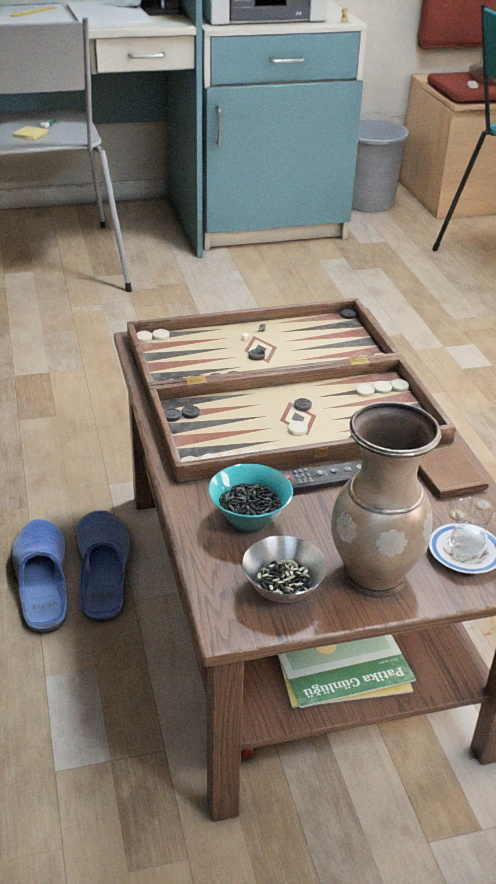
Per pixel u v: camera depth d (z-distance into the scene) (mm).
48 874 1484
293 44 2983
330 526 1508
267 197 3238
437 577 1421
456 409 2560
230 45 2938
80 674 1802
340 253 3331
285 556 1416
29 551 1946
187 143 3191
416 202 3724
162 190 3681
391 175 3561
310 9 2977
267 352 1918
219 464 1587
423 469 1605
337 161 3225
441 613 1362
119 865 1498
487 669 1636
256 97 3032
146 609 1942
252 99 3033
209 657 1289
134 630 1895
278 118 3089
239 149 3117
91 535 2006
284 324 2014
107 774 1630
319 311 2048
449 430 1678
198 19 2826
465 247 3398
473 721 1738
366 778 1636
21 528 2131
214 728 1420
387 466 1251
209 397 1782
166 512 1525
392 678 1602
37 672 1804
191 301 3017
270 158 3161
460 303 3052
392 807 1593
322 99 3088
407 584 1407
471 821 1576
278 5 2949
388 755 1675
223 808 1545
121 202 3649
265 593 1333
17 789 1602
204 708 1746
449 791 1620
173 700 1759
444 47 3583
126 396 2570
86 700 1754
